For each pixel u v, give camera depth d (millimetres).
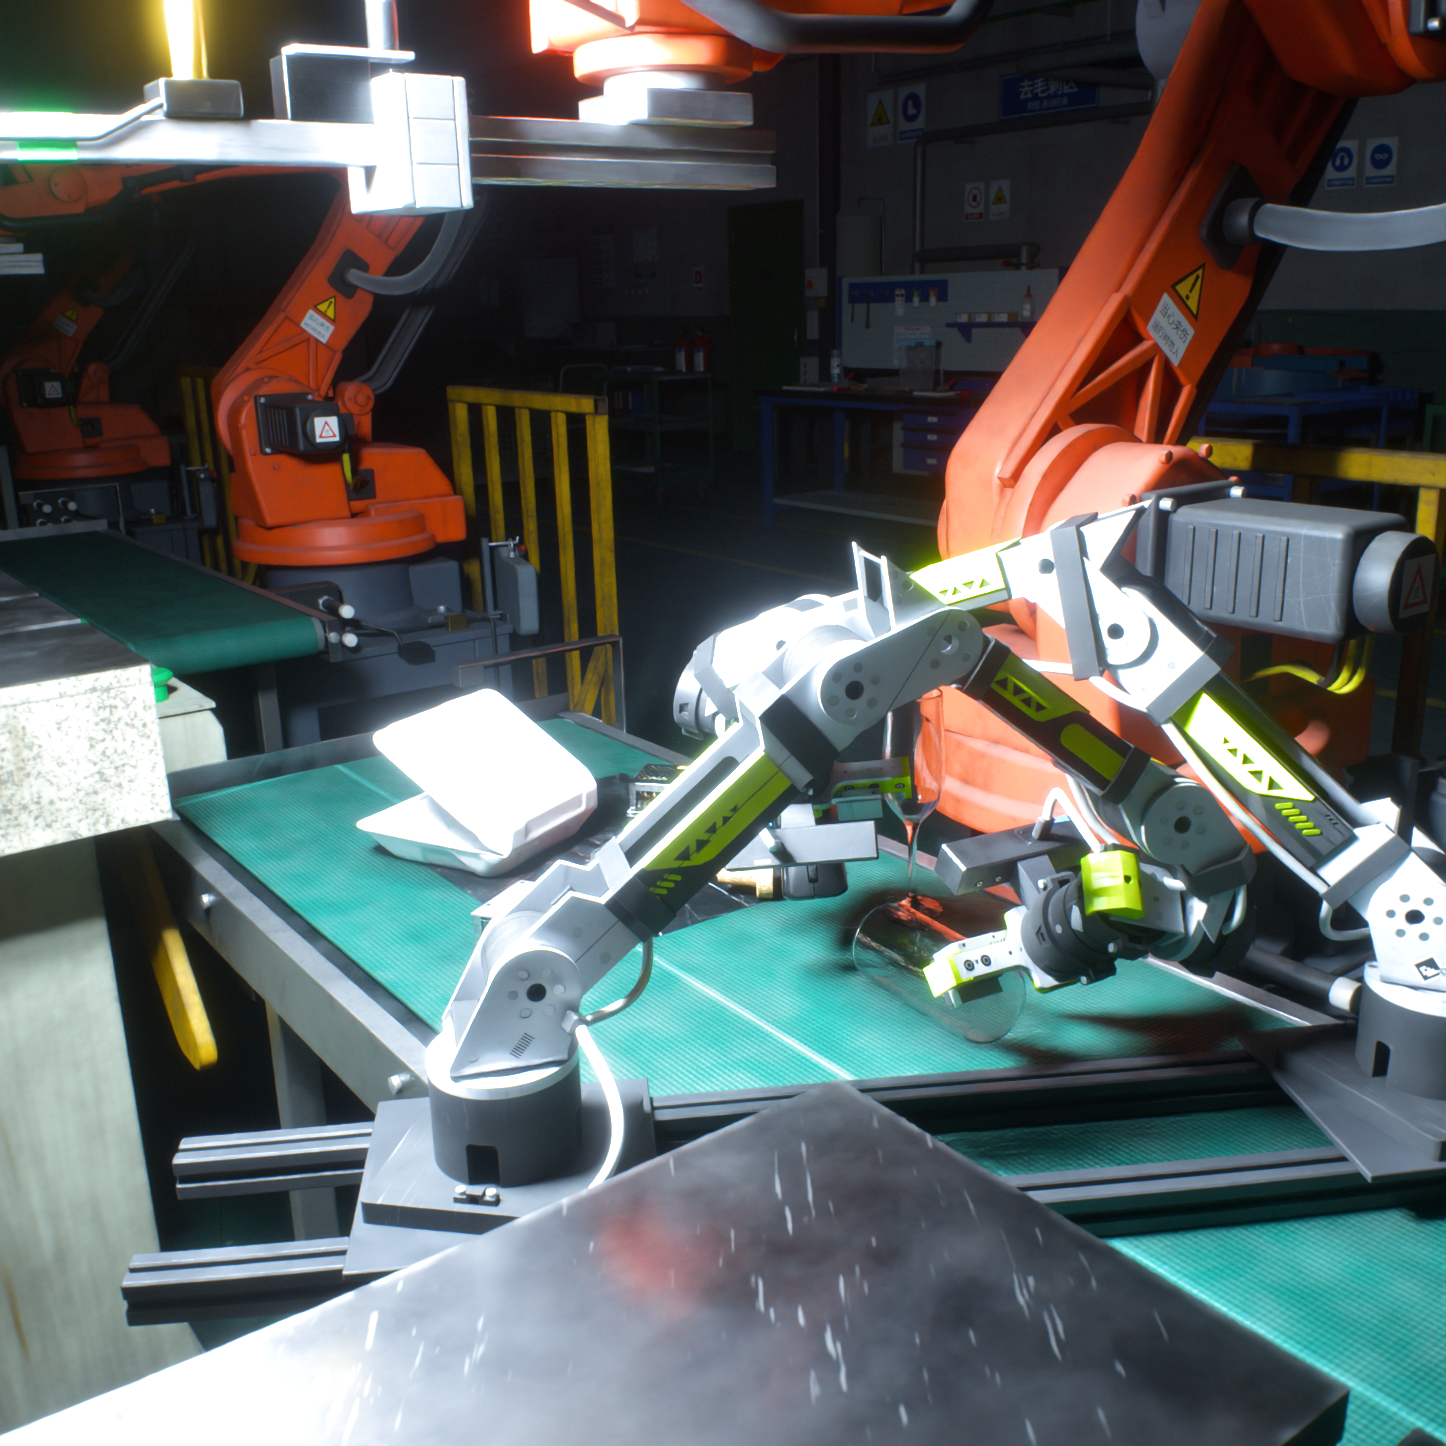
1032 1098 1017
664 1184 556
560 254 15433
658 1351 469
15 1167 1547
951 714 1663
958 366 8242
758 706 862
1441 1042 935
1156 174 1582
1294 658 1669
